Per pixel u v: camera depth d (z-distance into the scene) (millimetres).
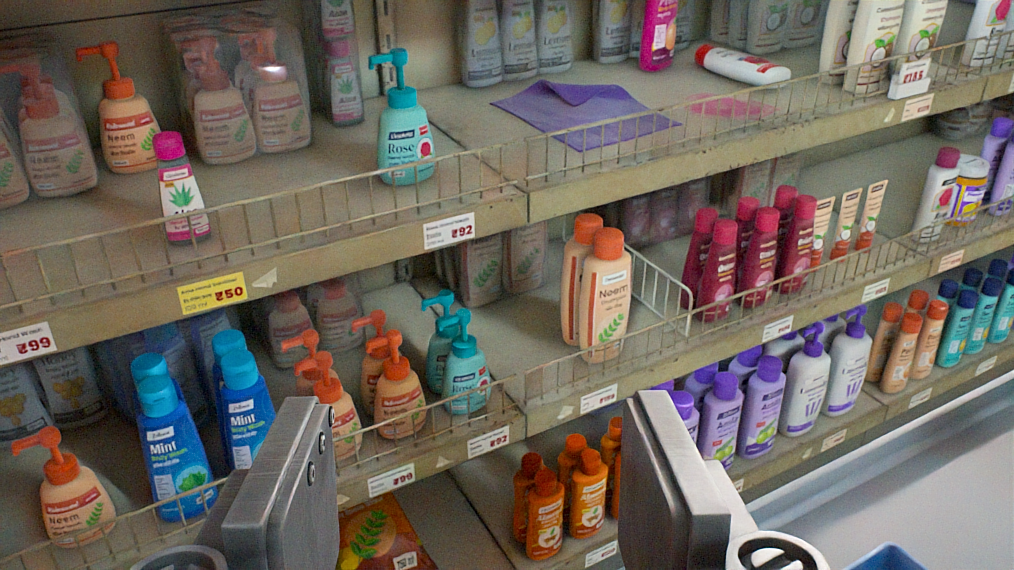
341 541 1238
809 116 1189
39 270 828
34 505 1012
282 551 105
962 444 606
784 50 1475
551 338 1306
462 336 1104
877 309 2001
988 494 564
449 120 1184
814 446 1609
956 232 1600
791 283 1357
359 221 893
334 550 142
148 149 1022
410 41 1273
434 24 1280
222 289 829
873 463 582
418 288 1436
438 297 1122
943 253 1526
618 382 1214
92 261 843
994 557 518
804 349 1537
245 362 940
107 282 785
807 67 1388
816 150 1886
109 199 967
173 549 102
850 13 1246
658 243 1569
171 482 954
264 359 1263
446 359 1120
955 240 1561
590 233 1186
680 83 1320
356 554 1223
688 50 1478
